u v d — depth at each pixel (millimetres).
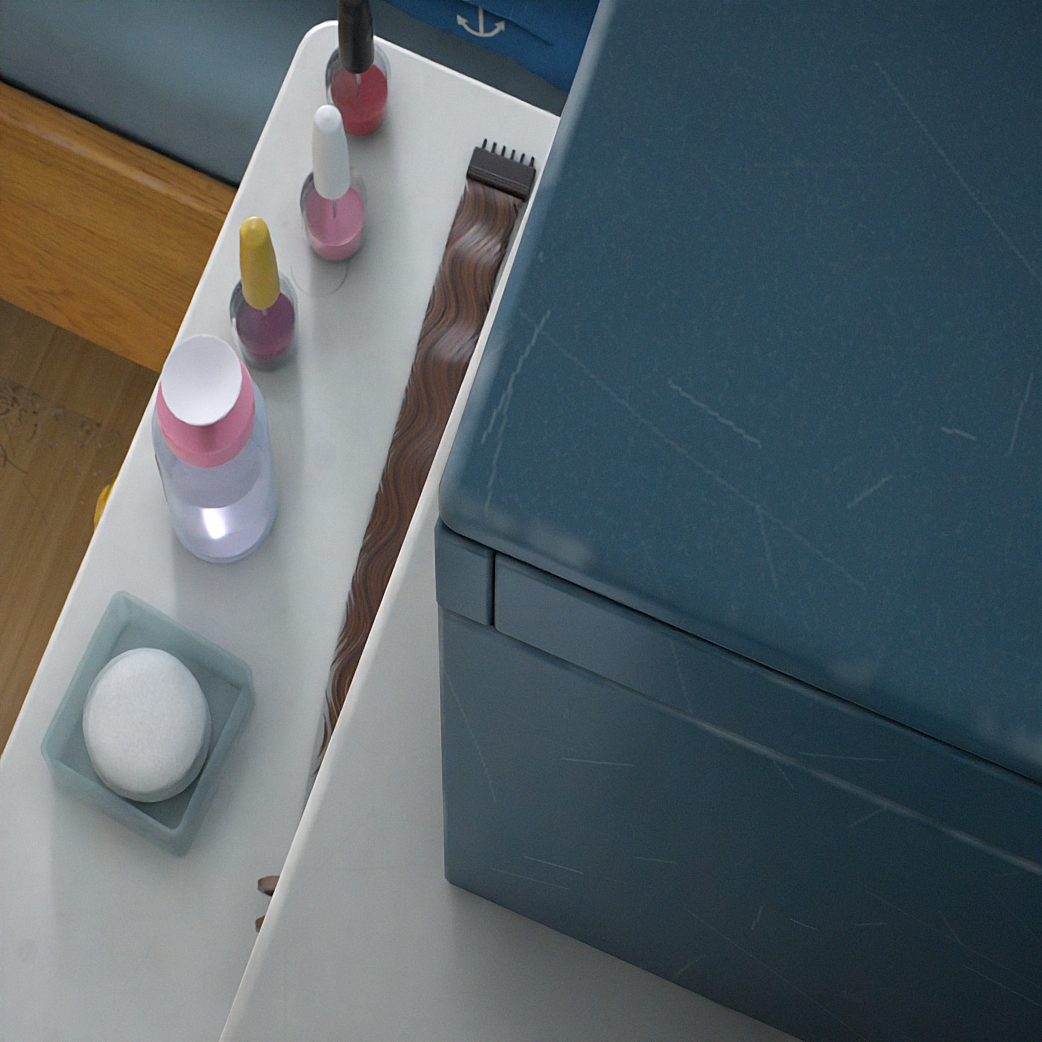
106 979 1054
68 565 1949
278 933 381
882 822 297
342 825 387
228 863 1073
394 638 398
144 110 1548
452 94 1212
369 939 380
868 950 333
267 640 1110
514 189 1187
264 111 1497
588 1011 377
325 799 388
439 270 1175
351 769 390
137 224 1613
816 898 325
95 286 1715
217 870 1072
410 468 1139
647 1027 376
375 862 385
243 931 1062
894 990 341
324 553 1125
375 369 1159
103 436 1990
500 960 380
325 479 1138
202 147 1553
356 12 1130
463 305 1169
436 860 385
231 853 1075
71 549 1954
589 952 380
